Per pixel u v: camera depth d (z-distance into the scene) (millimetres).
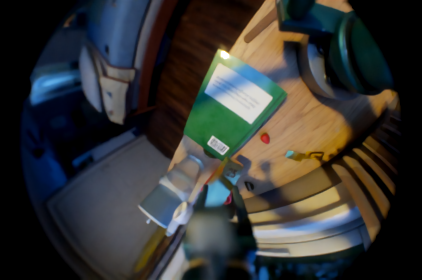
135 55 594
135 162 1491
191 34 690
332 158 170
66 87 1173
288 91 159
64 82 1053
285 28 68
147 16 391
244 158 282
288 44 116
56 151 1152
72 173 1340
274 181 277
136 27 402
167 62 926
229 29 575
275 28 109
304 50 92
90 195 765
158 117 1427
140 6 288
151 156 1742
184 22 637
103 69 492
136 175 1371
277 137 213
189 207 332
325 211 104
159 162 1755
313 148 182
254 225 243
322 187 157
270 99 155
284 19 57
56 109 912
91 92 501
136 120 1778
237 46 155
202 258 52
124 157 1418
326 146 163
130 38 434
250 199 369
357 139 115
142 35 493
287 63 135
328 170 165
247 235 77
